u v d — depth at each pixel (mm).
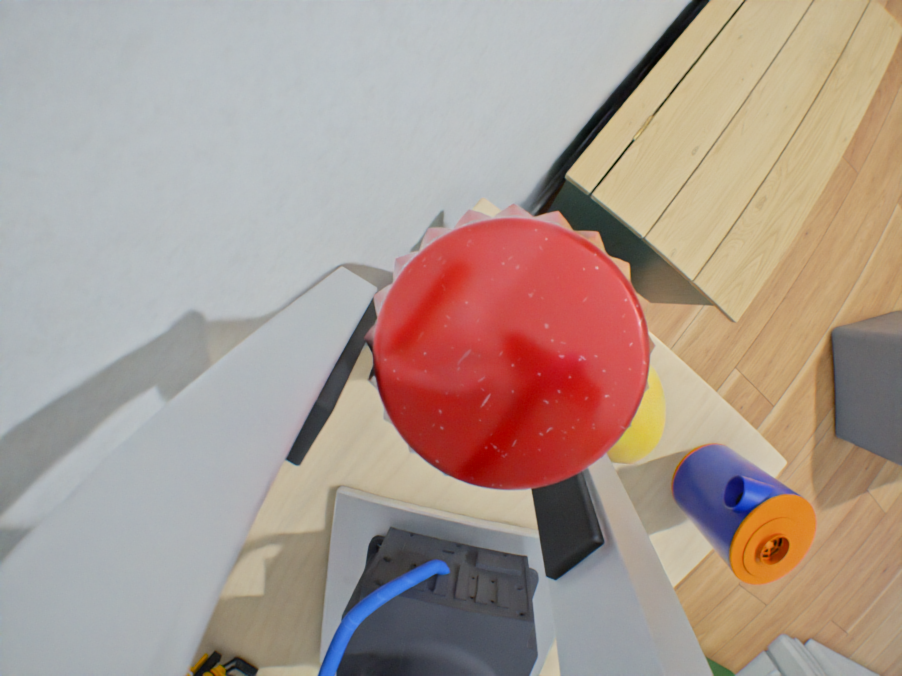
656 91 653
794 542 198
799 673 1025
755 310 1112
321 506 321
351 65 107
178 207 89
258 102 88
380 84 126
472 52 161
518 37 186
